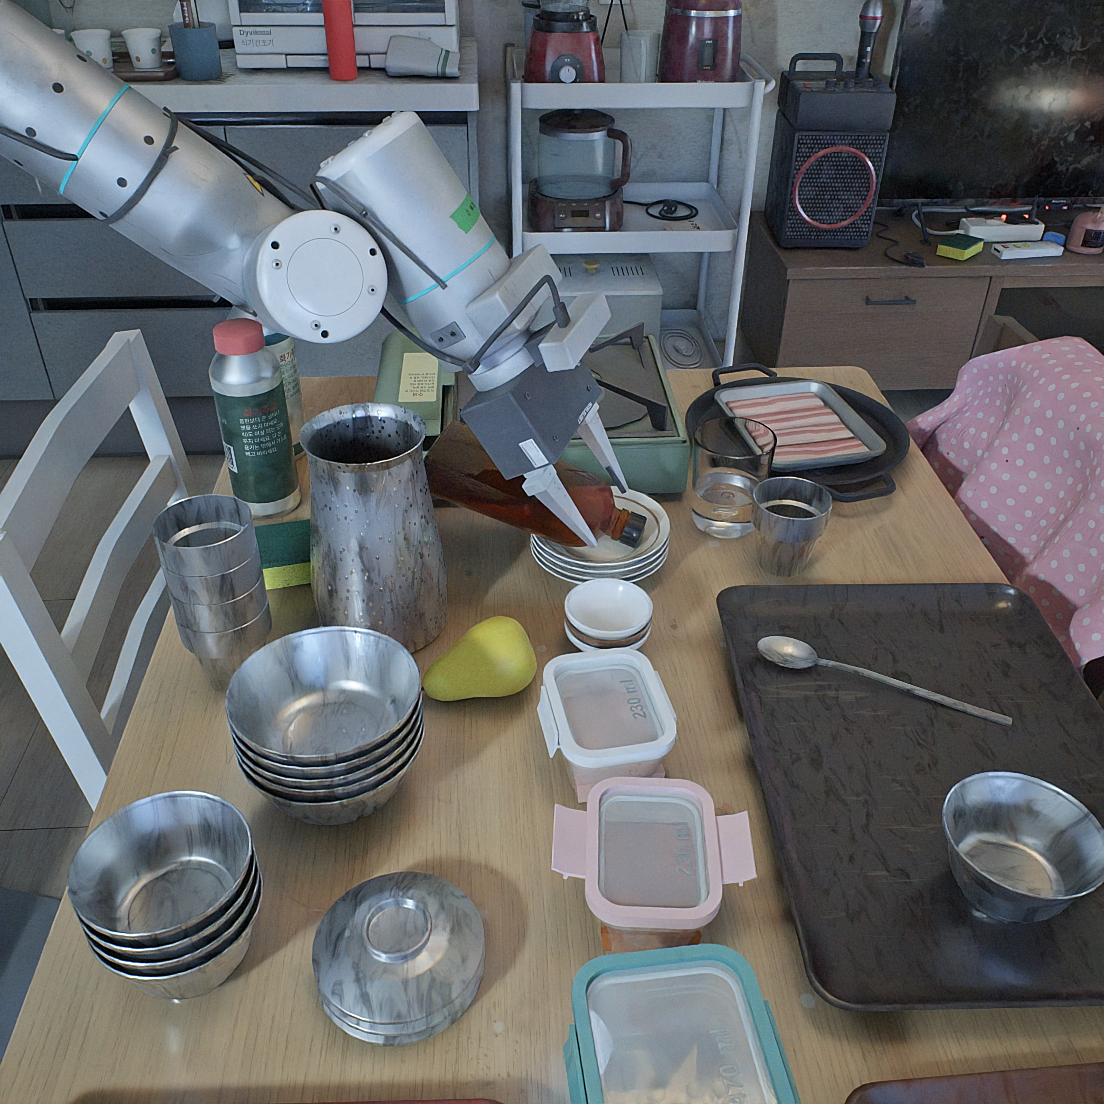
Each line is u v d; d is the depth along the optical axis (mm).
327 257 803
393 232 822
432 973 640
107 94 819
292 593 996
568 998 665
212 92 2081
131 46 2075
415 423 878
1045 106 2516
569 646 939
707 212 2651
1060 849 724
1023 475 1103
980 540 1079
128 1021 650
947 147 2558
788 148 2441
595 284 2563
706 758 832
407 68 2105
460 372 1212
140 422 1191
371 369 2471
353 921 666
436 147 834
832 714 863
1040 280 2527
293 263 795
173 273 2308
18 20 793
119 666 1071
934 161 2576
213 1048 637
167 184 839
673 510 1118
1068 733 848
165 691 887
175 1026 648
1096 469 993
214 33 2078
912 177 2595
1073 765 820
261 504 1082
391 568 871
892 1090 598
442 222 826
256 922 708
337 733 775
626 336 1243
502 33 2508
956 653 926
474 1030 648
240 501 833
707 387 1349
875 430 1250
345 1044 640
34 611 874
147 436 1201
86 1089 616
